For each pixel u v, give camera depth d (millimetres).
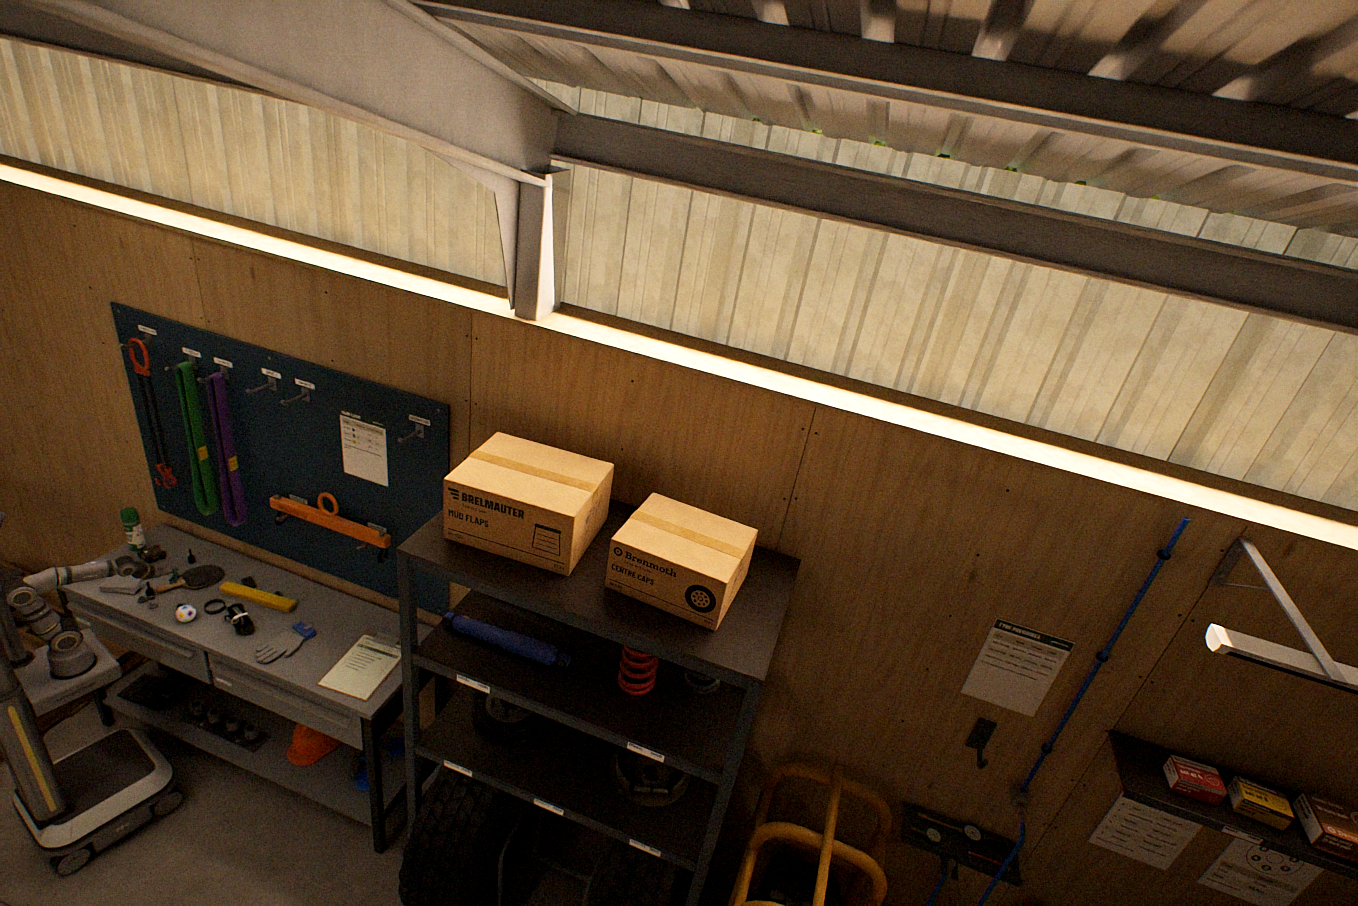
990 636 2368
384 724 2989
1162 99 1184
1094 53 1124
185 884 2999
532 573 2178
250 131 2768
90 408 3365
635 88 2133
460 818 2627
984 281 2175
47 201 2890
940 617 2403
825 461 2295
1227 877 2473
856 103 1725
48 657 2745
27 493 3842
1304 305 1944
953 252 2189
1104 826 2545
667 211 2389
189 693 3574
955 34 1180
